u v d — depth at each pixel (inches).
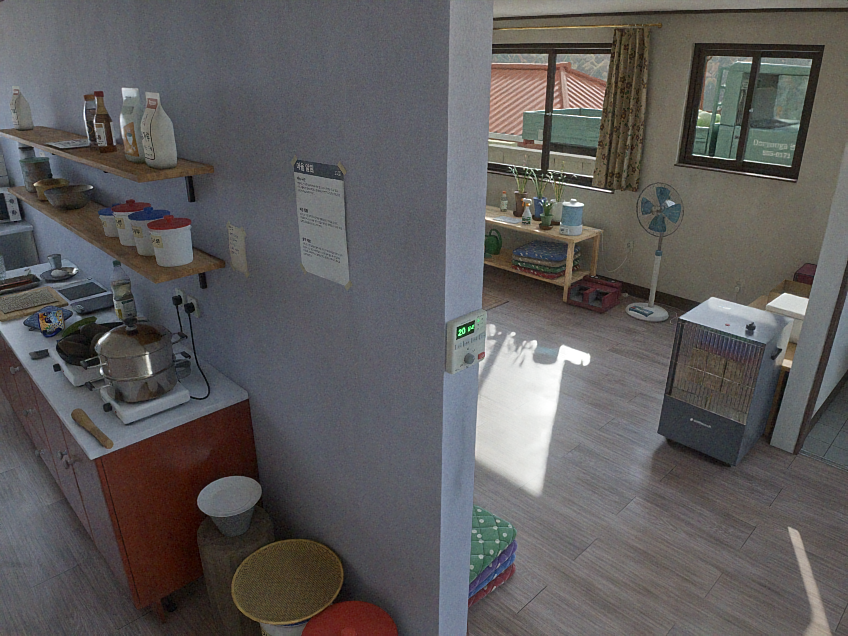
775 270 172.86
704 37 169.20
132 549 78.49
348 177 55.47
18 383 107.71
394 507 65.25
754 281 178.03
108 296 116.47
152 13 75.48
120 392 75.78
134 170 71.09
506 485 115.15
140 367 74.97
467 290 52.34
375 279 56.69
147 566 80.81
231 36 63.39
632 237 202.99
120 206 85.06
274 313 72.86
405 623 70.70
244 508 77.01
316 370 69.26
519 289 213.99
